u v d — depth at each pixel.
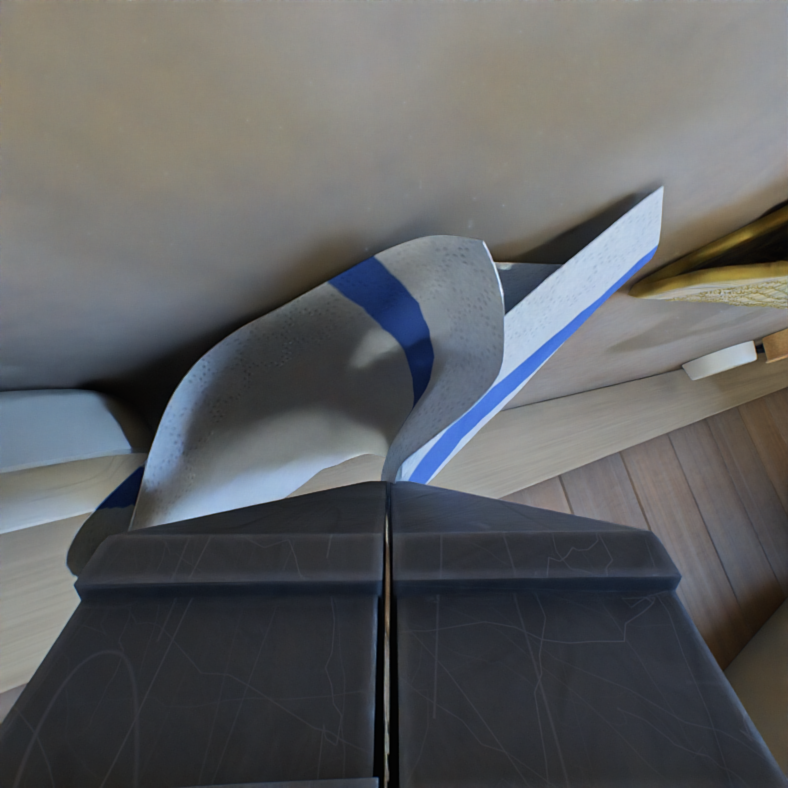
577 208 0.115
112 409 0.124
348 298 0.116
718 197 0.135
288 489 0.187
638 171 0.106
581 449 0.603
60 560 0.298
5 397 0.113
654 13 0.066
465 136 0.078
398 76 0.062
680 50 0.074
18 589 0.285
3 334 0.093
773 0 0.071
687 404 0.788
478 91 0.069
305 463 0.186
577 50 0.067
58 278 0.082
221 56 0.053
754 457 0.903
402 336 0.137
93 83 0.052
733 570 0.738
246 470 0.160
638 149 0.097
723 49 0.077
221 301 0.106
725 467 0.832
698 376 0.699
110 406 0.125
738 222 0.161
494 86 0.069
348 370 0.151
